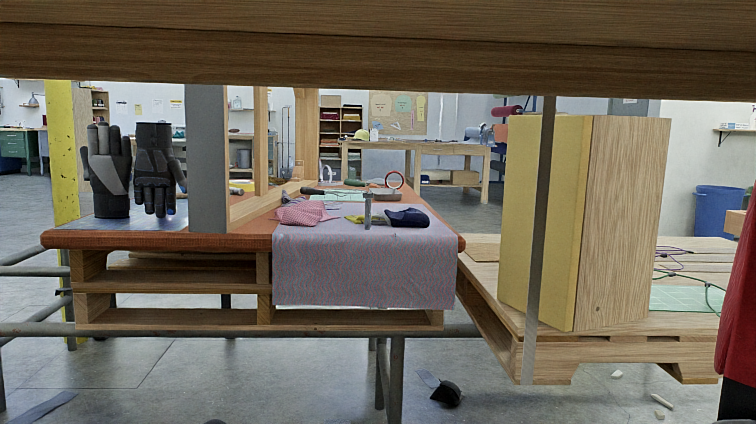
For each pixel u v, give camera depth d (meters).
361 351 2.754
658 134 1.169
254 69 0.400
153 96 10.496
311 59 0.401
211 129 1.311
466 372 2.554
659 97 0.429
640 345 1.204
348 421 2.106
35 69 0.390
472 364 2.642
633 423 2.152
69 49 0.389
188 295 3.543
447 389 2.287
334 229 1.443
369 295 1.396
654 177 1.186
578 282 1.137
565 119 1.114
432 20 0.334
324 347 2.790
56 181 2.593
